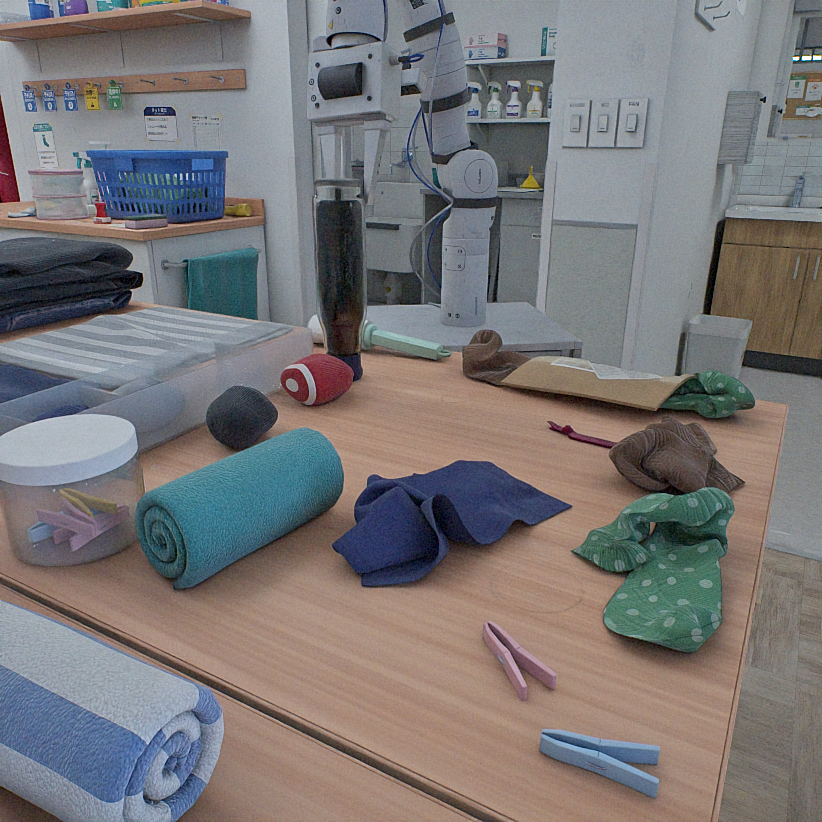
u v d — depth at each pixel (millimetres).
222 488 531
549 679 429
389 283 4755
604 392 875
